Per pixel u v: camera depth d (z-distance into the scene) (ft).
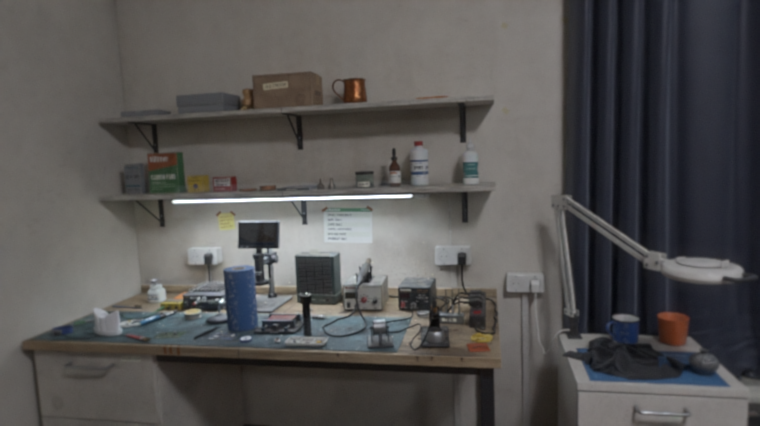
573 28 5.998
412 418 7.327
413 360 4.951
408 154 6.904
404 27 6.722
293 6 6.972
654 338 5.837
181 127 7.494
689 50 5.821
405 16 6.704
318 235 7.281
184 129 7.488
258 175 7.350
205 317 6.407
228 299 5.796
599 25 5.890
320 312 6.445
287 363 5.356
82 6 6.866
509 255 6.801
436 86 6.731
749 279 4.040
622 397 4.742
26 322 5.952
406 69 6.779
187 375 6.234
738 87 5.871
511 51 6.503
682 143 5.998
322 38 6.946
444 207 6.893
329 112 6.833
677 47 5.909
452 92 6.700
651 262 4.857
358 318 6.122
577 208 5.764
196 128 7.450
